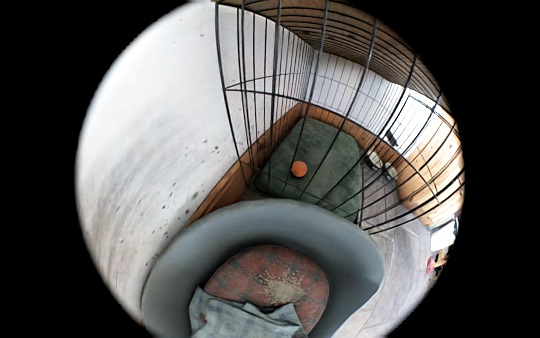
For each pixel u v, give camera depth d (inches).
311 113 30.92
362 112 21.84
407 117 12.24
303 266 11.25
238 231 11.46
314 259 13.81
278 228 12.73
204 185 10.89
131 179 3.52
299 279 10.21
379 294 7.46
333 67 16.83
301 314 7.26
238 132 12.28
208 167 10.42
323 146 23.96
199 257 9.46
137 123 2.83
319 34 5.34
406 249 11.28
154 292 3.44
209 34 2.52
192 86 4.80
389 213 17.56
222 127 9.65
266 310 7.77
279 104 18.04
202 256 9.86
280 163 20.31
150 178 4.97
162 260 5.26
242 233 12.34
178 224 8.77
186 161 7.62
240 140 13.42
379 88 13.50
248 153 15.93
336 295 8.98
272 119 6.87
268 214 9.73
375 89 14.52
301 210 8.61
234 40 4.24
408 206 16.65
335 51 10.75
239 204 8.64
